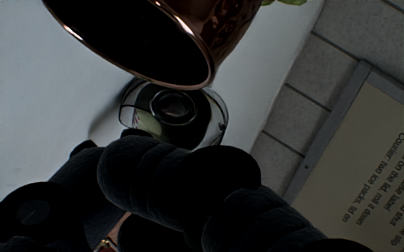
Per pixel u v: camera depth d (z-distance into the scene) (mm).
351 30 606
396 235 680
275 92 656
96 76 404
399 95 597
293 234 139
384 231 685
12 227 165
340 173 678
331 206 704
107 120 468
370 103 623
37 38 311
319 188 700
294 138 695
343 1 596
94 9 305
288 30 616
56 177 181
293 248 136
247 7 255
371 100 621
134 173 162
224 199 149
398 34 584
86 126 437
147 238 183
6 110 323
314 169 692
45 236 162
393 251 692
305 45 637
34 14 295
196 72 291
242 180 153
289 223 142
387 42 594
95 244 180
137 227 185
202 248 154
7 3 269
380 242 694
